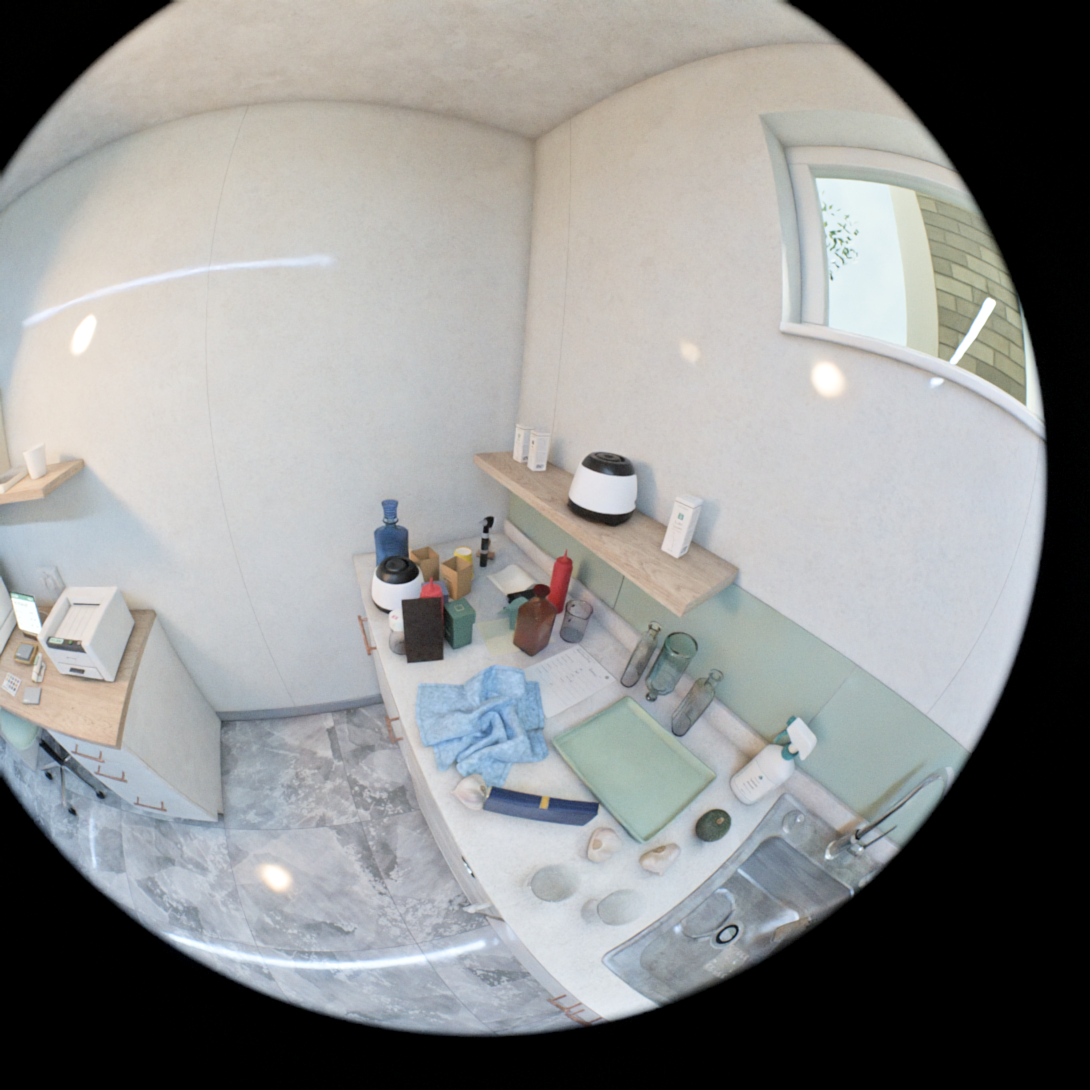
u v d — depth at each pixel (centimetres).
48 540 57.1
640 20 19.6
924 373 18.6
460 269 98.8
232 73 28.7
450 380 110.5
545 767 50.3
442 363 107.5
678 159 48.1
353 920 39.1
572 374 96.3
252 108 48.2
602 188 70.8
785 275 39.1
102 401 62.0
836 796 18.8
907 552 23.2
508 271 105.1
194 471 83.9
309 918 34.0
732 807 32.7
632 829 34.5
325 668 126.9
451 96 63.6
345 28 26.5
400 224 86.1
